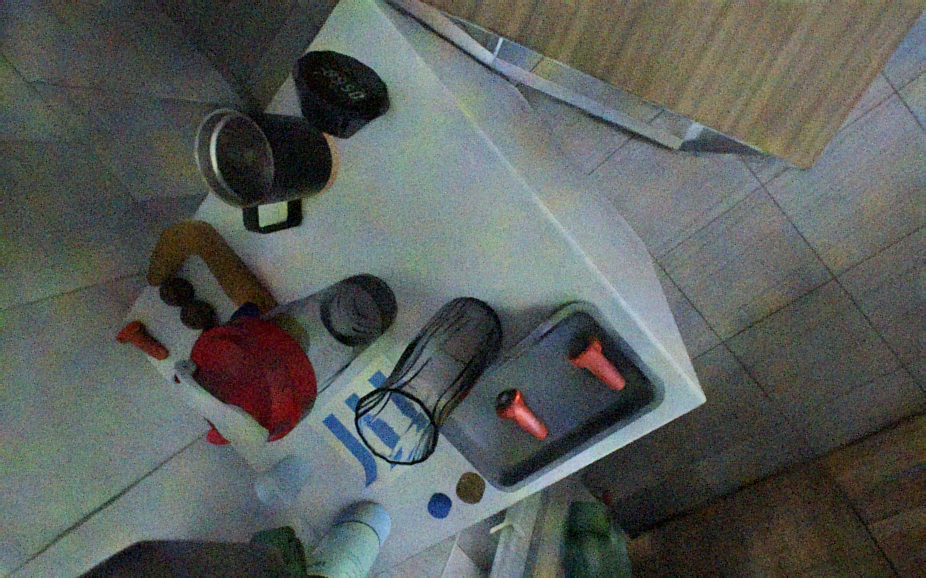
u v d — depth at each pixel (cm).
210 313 59.7
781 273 117.7
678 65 41.2
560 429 52.8
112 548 56.3
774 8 38.1
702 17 39.6
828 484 113.8
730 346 127.3
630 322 46.7
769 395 128.9
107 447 62.2
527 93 119.7
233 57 138.3
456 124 44.8
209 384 34.5
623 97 114.1
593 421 51.0
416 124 45.9
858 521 101.7
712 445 138.4
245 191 45.1
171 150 105.6
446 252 49.6
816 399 125.8
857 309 115.8
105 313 72.6
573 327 48.3
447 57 58.1
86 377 65.3
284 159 40.8
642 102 113.4
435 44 57.2
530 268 47.7
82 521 55.9
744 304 122.7
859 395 122.5
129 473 62.3
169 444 68.1
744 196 114.2
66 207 78.4
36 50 94.0
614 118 104.4
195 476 68.1
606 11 41.3
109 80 104.3
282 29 131.4
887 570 90.4
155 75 117.6
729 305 123.8
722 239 118.8
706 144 76.3
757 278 119.7
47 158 81.3
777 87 39.8
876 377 119.9
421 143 46.4
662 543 135.6
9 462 54.2
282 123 42.2
